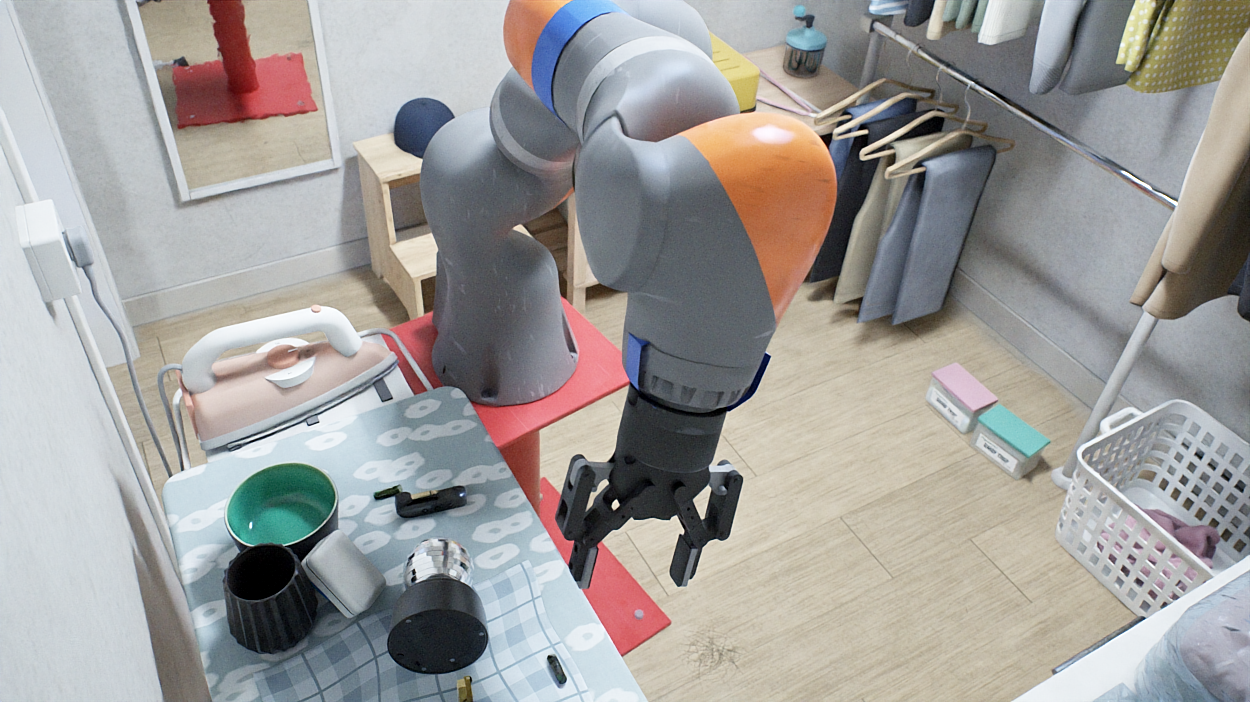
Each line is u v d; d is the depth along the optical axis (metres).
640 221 0.615
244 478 1.090
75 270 1.131
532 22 0.907
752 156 0.624
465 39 2.664
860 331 2.816
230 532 1.036
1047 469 2.447
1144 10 1.608
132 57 2.271
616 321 2.794
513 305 1.448
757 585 2.142
